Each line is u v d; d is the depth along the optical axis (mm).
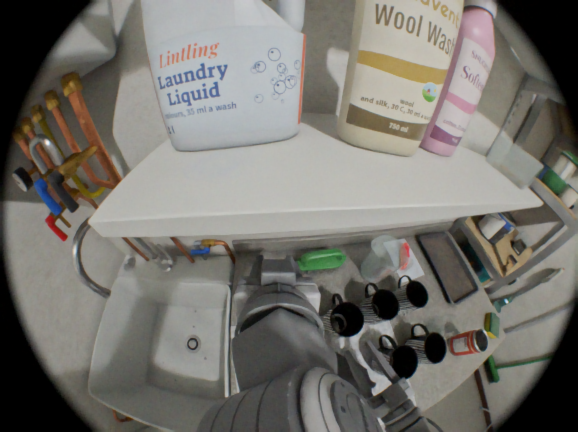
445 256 535
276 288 123
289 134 134
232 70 80
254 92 96
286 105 112
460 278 456
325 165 110
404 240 597
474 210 104
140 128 211
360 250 560
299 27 81
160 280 457
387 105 104
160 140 241
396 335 349
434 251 555
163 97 83
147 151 248
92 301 290
